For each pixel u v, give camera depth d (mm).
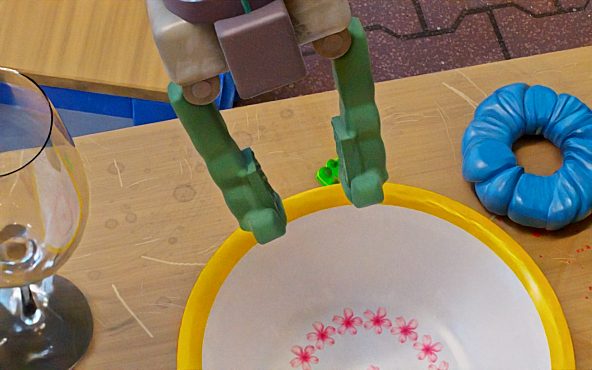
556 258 887
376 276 858
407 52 2018
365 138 715
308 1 650
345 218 845
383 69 2001
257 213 725
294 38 636
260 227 722
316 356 840
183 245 873
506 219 897
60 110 1643
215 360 799
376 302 858
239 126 915
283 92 1973
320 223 842
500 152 890
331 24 659
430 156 915
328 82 1986
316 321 850
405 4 2058
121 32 996
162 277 862
